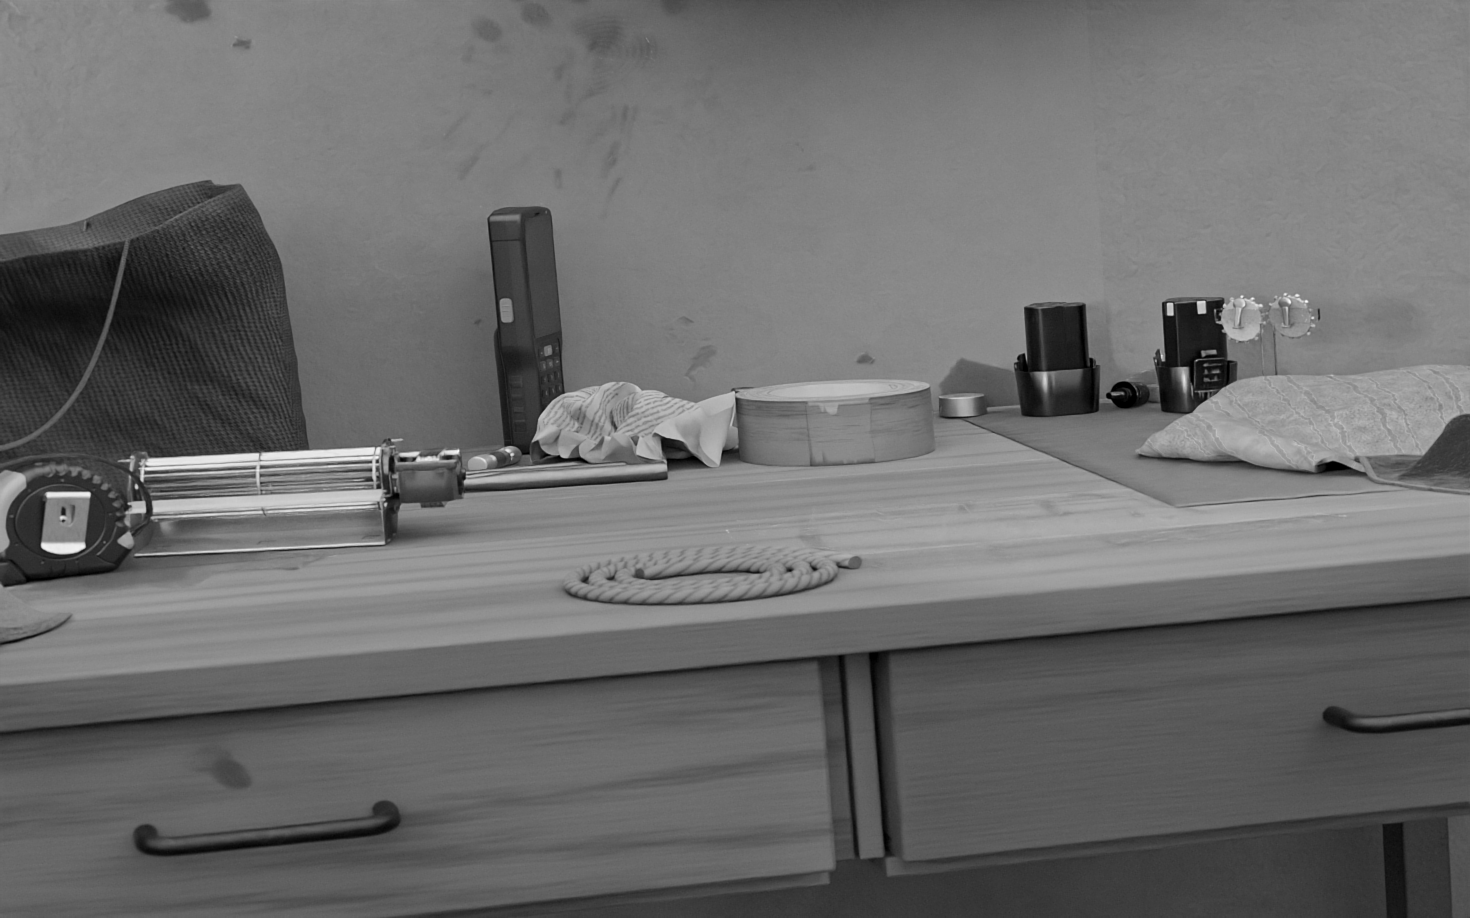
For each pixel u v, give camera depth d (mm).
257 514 1664
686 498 1760
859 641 1376
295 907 1351
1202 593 1408
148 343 1847
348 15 2031
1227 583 1410
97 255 1759
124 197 2016
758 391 1937
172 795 1333
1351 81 2185
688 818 1383
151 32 2006
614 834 1377
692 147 2091
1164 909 2241
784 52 2096
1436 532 1494
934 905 2203
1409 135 2199
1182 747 1429
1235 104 2169
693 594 1399
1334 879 2267
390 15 2037
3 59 1988
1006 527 1584
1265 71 2170
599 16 2066
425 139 2053
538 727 1363
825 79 2104
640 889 1383
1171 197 2168
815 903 2184
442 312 2071
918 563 1483
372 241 2054
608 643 1352
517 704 1359
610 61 2072
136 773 1328
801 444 1873
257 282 1832
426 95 2049
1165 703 1424
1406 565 1427
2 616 1395
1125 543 1511
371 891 1357
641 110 2080
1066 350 2058
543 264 2014
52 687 1303
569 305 2088
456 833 1362
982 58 2126
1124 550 1489
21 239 1999
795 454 1876
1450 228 2216
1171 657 1422
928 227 2134
